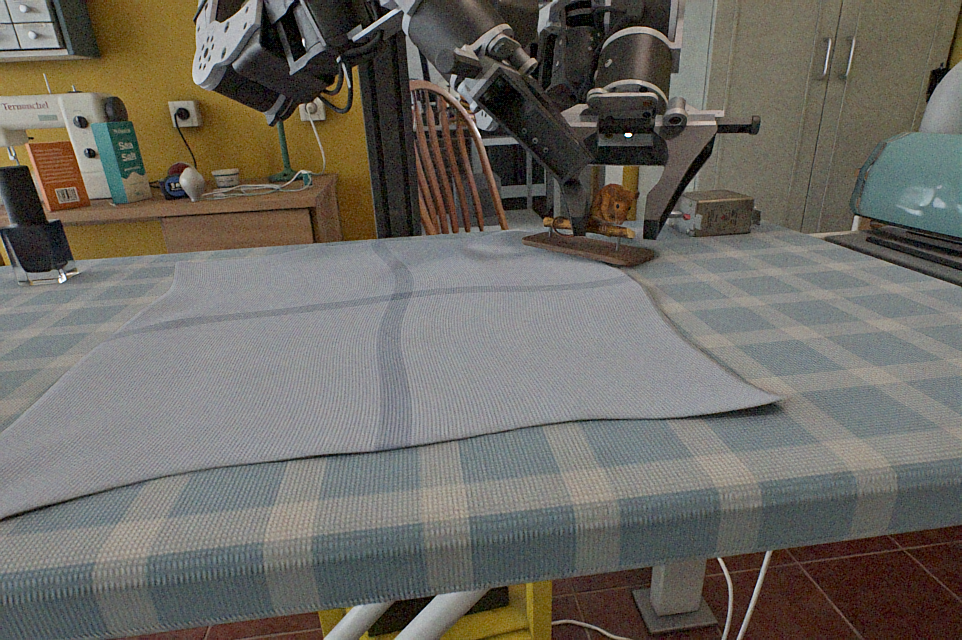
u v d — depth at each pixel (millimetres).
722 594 1155
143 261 449
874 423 194
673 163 374
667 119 382
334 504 167
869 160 470
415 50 4177
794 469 173
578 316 296
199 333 298
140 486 179
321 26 415
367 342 277
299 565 155
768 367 236
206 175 1963
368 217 2087
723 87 1607
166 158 1927
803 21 1566
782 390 217
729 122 386
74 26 1658
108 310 341
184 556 153
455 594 359
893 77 1657
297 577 156
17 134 1610
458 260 402
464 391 227
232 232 1510
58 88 1809
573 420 202
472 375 239
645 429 197
